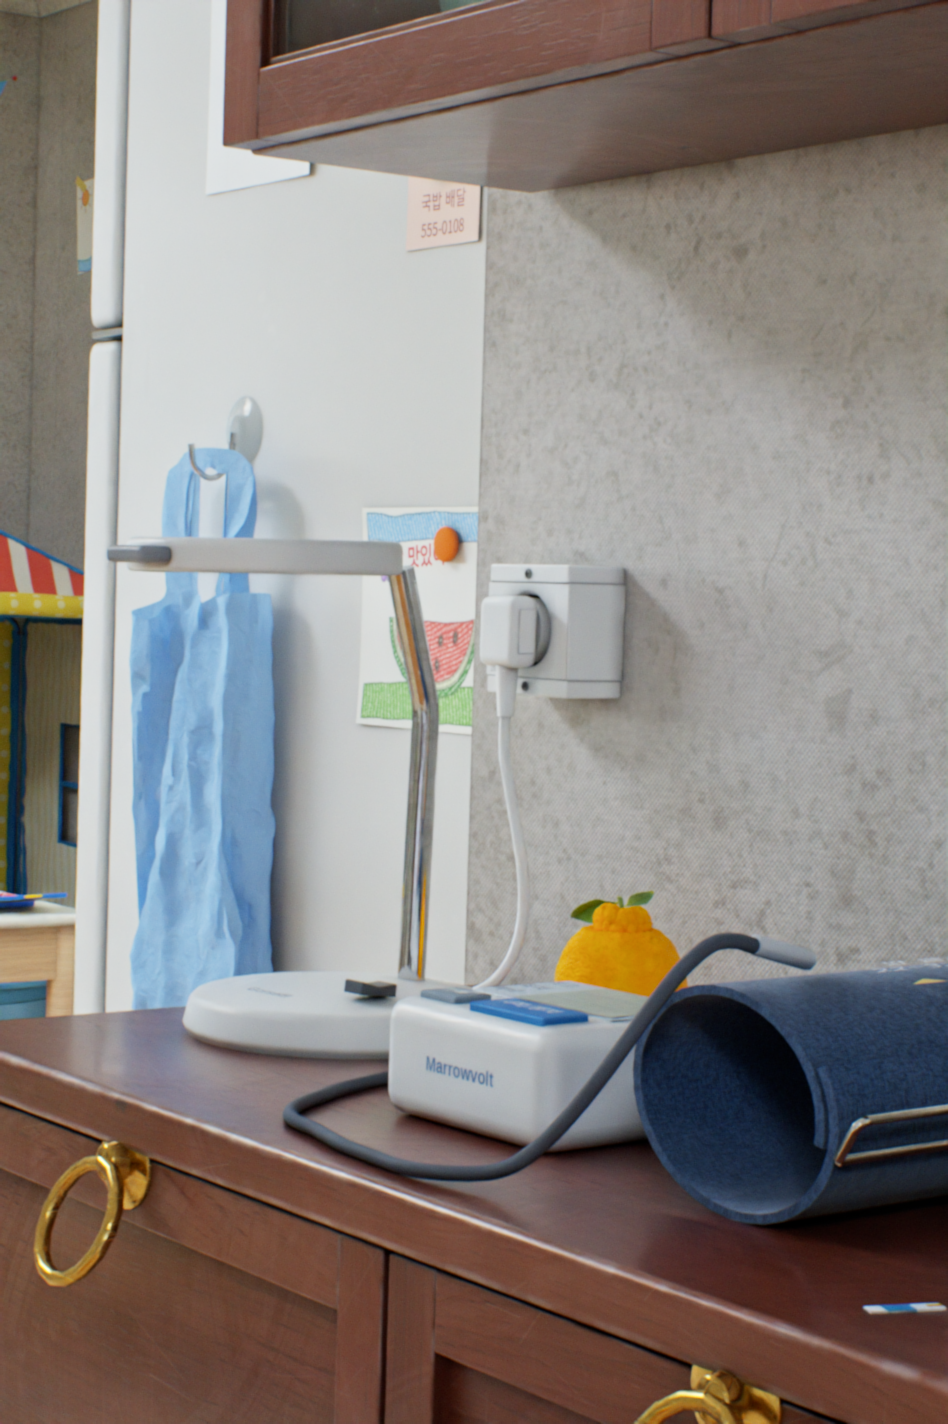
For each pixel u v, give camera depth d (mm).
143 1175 1155
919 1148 943
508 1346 949
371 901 1887
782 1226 957
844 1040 952
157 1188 1150
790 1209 942
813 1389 816
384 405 1878
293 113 1329
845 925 1307
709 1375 845
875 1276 890
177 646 2061
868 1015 971
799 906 1333
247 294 2027
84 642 2235
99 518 2215
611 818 1452
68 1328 1231
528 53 1175
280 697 1986
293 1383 1077
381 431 1881
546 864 1498
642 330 1434
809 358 1330
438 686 1822
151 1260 1170
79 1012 2237
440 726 1820
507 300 1531
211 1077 1212
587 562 1471
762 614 1357
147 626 2055
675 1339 867
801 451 1334
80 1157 1206
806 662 1330
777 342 1349
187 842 2029
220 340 2058
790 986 979
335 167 1931
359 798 1900
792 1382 823
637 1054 1005
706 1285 872
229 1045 1286
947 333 1255
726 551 1379
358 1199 1016
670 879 1413
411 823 1368
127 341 2176
